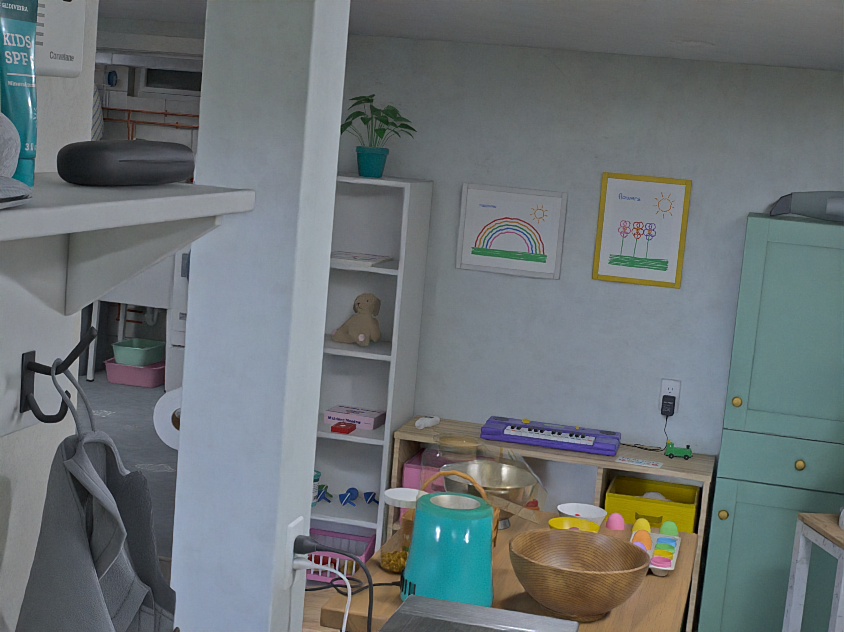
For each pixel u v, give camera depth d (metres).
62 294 1.368
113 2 4.445
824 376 4.539
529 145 5.012
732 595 4.694
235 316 2.257
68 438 1.297
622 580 2.482
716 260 4.900
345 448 5.279
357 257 5.004
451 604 2.149
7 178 0.948
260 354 2.254
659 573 2.844
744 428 4.613
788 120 4.787
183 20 5.158
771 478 4.610
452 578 2.499
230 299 2.256
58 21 1.230
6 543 1.353
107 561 1.283
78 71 1.277
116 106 9.282
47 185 1.161
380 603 2.551
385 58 5.102
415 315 5.076
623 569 2.649
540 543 2.690
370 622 2.370
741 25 3.294
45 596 1.280
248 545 2.299
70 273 1.369
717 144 4.853
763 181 4.830
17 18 1.109
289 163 2.205
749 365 4.585
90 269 1.363
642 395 5.019
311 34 2.173
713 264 4.905
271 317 2.242
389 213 5.131
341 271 5.202
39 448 1.396
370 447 5.254
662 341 4.979
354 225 5.169
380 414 5.142
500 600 2.623
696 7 2.954
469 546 2.503
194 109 9.151
